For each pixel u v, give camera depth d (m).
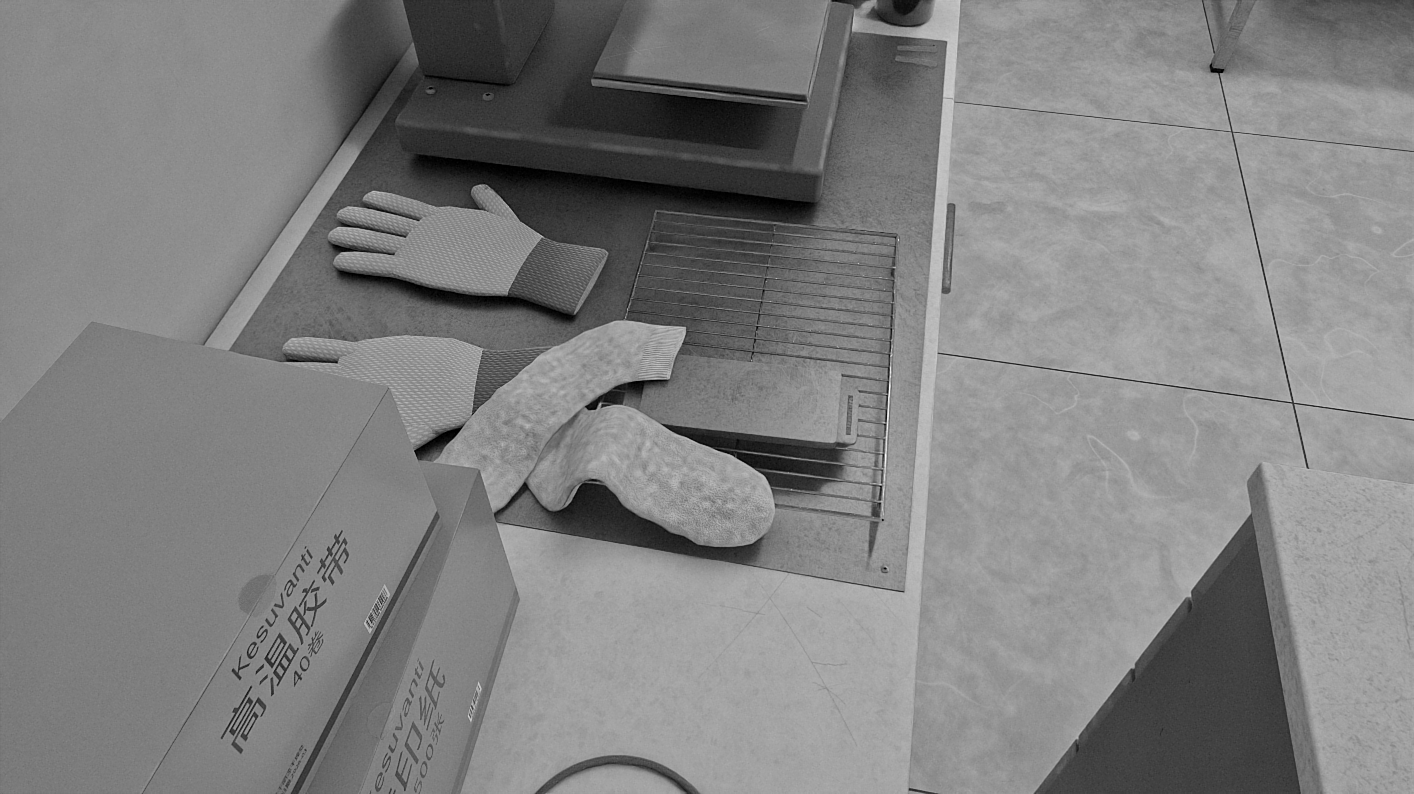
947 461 1.696
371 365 0.811
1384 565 0.532
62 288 0.699
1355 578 0.527
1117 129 2.277
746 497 0.710
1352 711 0.482
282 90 0.922
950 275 1.092
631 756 0.625
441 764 0.573
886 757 0.628
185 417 0.450
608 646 0.677
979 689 1.441
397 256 0.901
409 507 0.507
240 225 0.890
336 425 0.446
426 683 0.532
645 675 0.664
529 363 0.819
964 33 2.535
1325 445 1.711
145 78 0.748
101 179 0.719
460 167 1.003
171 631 0.383
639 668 0.667
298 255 0.923
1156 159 2.207
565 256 0.899
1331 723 0.478
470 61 0.990
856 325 0.861
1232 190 2.138
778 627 0.685
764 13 0.967
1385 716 0.480
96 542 0.409
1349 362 1.829
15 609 0.390
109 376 0.465
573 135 0.953
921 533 0.731
